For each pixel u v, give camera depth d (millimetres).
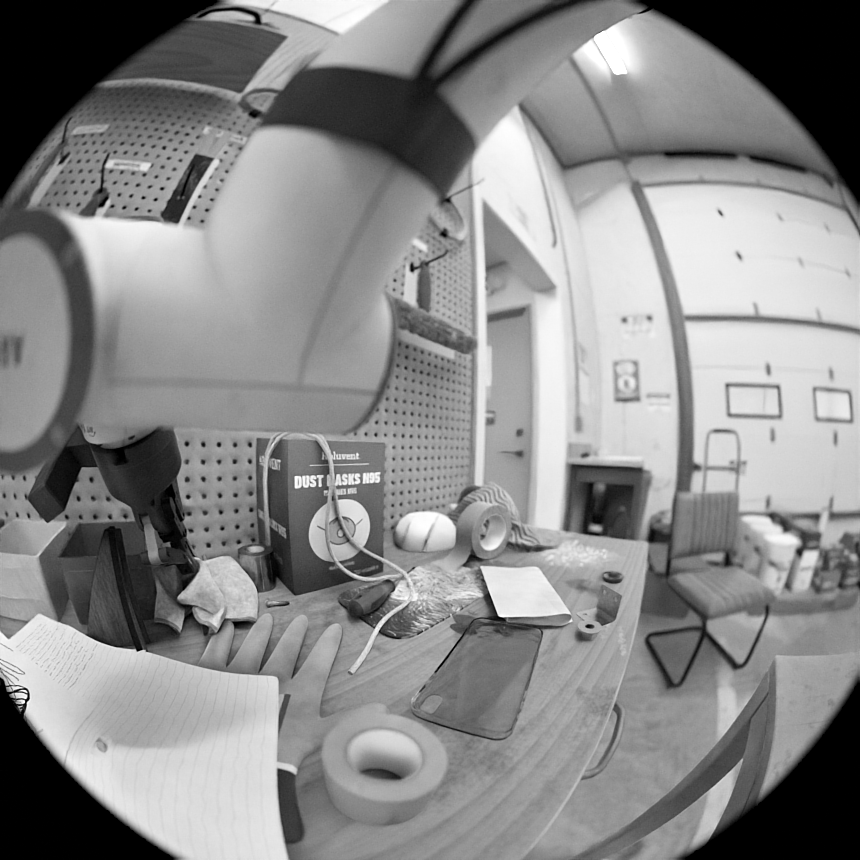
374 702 165
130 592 149
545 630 262
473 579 393
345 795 59
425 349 718
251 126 296
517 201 1285
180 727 74
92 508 224
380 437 622
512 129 1432
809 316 1032
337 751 80
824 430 1041
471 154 72
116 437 123
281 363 90
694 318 1982
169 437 171
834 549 540
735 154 945
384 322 116
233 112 250
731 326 1743
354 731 95
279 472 332
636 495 1468
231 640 195
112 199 163
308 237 66
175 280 58
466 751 119
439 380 761
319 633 248
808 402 1187
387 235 79
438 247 745
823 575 566
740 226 1390
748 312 1586
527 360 1963
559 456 1672
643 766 383
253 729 103
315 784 81
